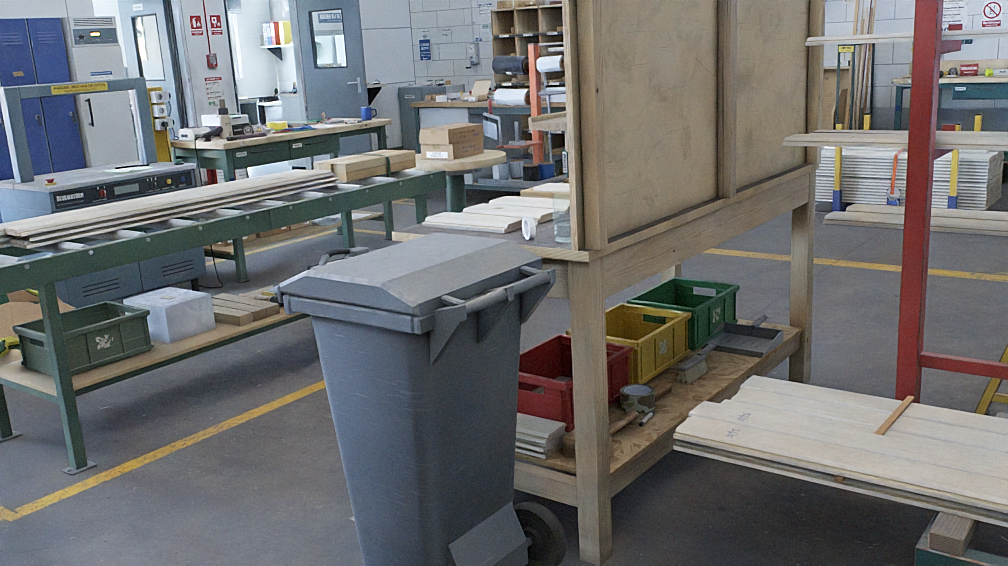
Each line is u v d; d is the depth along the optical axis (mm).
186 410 3954
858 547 2651
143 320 3735
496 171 5932
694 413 2585
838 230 6632
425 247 2423
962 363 2740
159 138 6021
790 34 3398
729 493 2997
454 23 11666
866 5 8776
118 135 8462
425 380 2163
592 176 2360
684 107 2795
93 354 3587
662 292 3934
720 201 2994
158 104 5990
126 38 10066
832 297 5044
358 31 10066
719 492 3007
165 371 4458
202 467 3400
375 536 2425
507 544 2472
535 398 2977
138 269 5493
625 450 2786
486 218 2779
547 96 7745
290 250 6984
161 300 3947
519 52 10388
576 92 2323
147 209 3728
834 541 2688
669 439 2948
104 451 3586
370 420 2296
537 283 2280
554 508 2964
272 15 13574
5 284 3137
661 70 2657
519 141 5804
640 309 3630
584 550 2651
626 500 2989
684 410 3052
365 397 2281
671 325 3394
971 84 7886
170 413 3931
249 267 6509
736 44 2925
